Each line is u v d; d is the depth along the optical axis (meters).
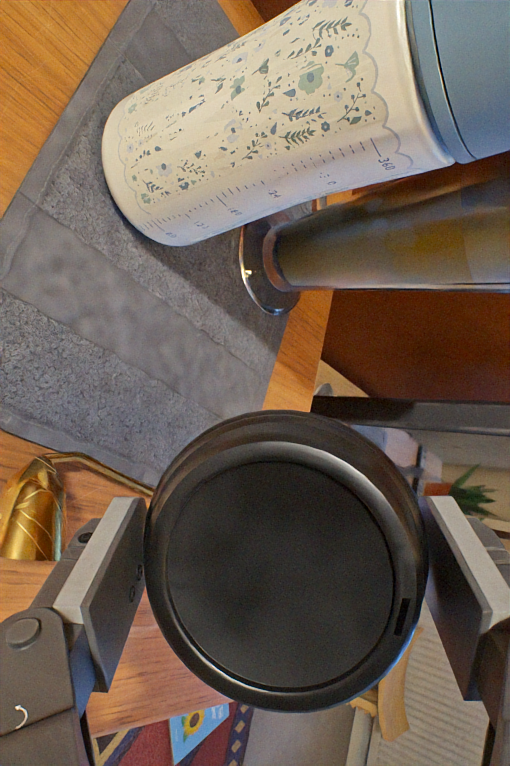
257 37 0.144
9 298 0.173
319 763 1.948
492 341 0.714
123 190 0.192
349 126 0.133
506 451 0.413
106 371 0.207
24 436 0.178
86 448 0.199
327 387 0.921
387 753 1.984
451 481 0.674
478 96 0.112
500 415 0.364
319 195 0.171
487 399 0.981
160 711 0.237
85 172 0.196
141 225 0.203
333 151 0.142
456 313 0.657
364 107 0.126
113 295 0.209
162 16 0.226
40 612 0.075
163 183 0.180
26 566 0.183
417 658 2.047
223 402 0.266
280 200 0.174
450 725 1.882
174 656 0.245
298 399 0.333
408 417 0.412
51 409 0.187
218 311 0.262
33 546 0.155
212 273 0.258
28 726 0.054
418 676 2.019
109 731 0.213
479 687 0.077
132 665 0.224
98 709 0.209
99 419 0.204
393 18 0.112
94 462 0.193
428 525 0.101
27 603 0.183
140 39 0.216
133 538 0.103
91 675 0.081
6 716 0.058
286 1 0.299
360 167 0.146
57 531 0.164
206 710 1.375
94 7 0.201
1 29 0.171
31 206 0.178
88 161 0.197
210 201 0.180
